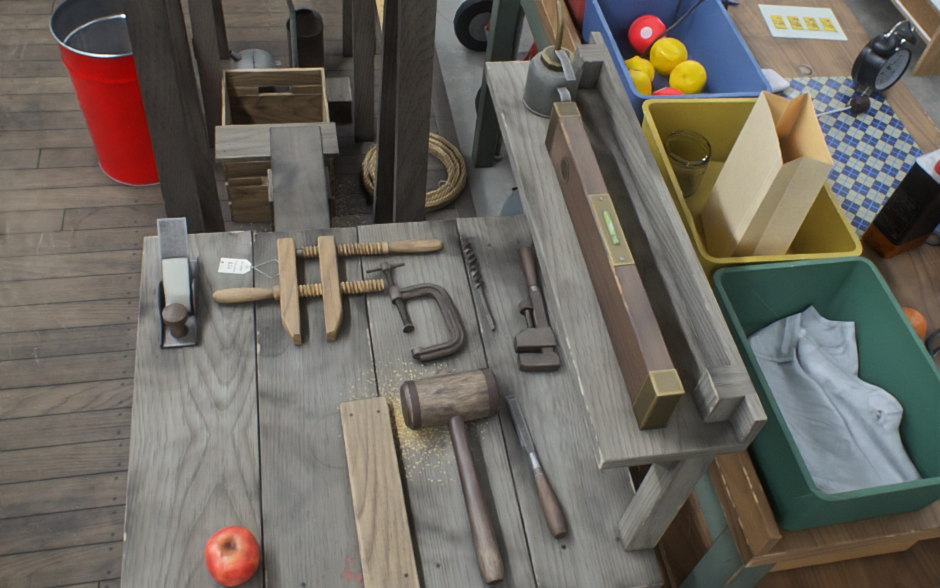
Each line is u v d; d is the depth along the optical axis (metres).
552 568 1.197
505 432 1.321
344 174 2.713
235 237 1.494
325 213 2.064
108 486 1.997
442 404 1.263
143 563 1.134
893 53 1.756
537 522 1.236
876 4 3.735
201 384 1.308
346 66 3.042
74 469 2.013
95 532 1.928
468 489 1.217
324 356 1.366
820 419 1.286
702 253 1.300
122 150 2.467
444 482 1.257
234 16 3.141
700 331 1.007
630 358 0.942
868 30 3.599
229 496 1.205
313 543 1.178
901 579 1.531
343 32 2.975
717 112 1.552
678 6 1.797
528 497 1.259
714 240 1.468
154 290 1.405
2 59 2.849
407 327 1.399
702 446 0.928
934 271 1.536
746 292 1.329
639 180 1.151
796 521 1.153
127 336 2.252
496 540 1.187
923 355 1.231
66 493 1.975
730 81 1.696
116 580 1.870
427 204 2.629
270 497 1.211
